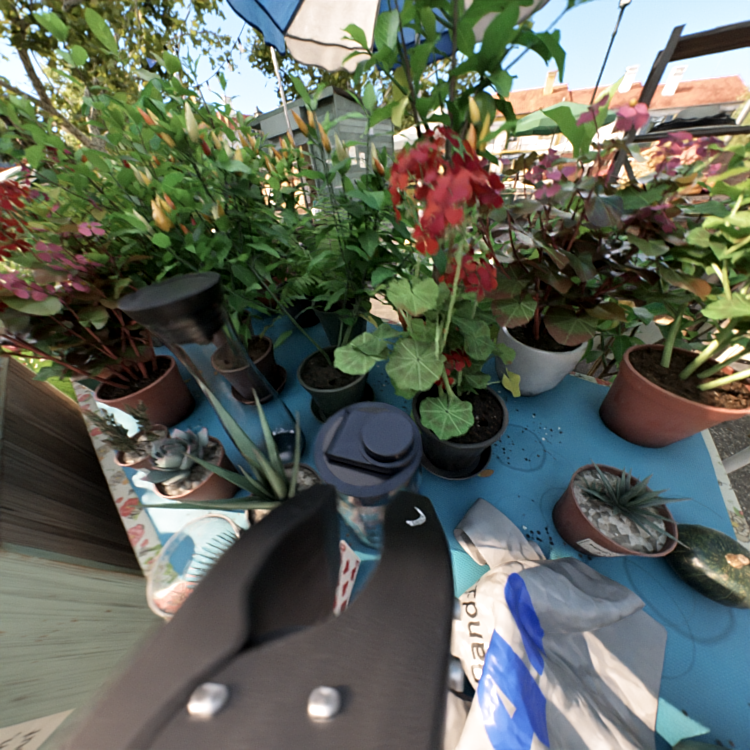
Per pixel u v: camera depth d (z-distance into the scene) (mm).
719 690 176
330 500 118
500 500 311
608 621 187
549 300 337
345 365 238
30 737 294
